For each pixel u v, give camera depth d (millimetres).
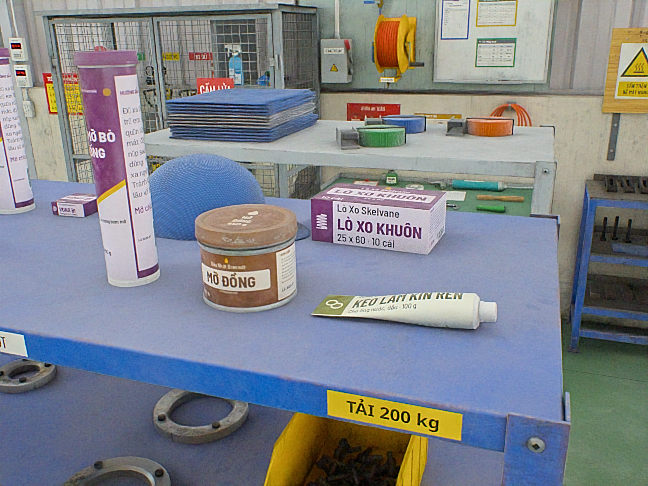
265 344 512
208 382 492
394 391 442
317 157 1345
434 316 526
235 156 1412
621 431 2859
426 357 488
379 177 4072
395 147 1376
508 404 425
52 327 549
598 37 3550
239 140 1479
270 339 521
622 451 2723
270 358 490
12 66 4795
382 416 446
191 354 498
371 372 468
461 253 714
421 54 3729
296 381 462
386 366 476
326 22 3858
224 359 490
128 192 605
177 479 835
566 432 399
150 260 640
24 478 841
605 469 2614
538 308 570
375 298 566
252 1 4163
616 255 3326
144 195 619
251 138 1481
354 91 4097
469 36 3597
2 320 564
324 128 1667
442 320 526
